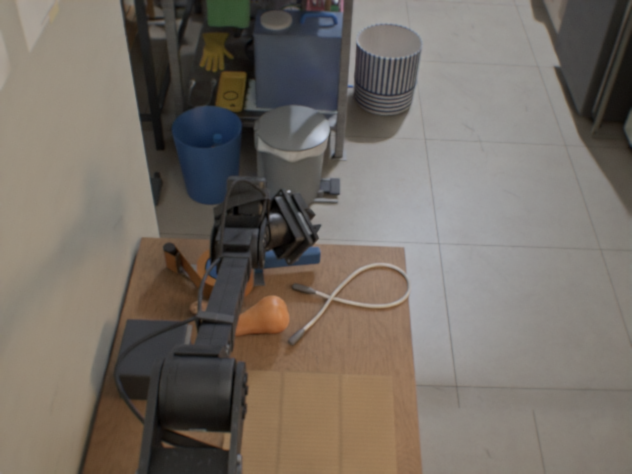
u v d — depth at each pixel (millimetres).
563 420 2142
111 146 1306
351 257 1494
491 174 2909
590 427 2126
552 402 2185
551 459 2053
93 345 1237
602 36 2825
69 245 1097
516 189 2850
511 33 3677
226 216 1070
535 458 2055
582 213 2764
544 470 2029
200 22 3682
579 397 2198
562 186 2869
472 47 3571
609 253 2621
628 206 2797
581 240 2664
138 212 1532
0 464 859
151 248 1500
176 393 641
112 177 1322
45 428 1012
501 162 2962
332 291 1431
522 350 2318
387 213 2740
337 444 1195
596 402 2186
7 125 853
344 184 2848
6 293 868
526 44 3607
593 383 2233
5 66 837
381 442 1199
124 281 1435
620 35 2799
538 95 3300
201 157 2560
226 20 2462
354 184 2850
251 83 3026
